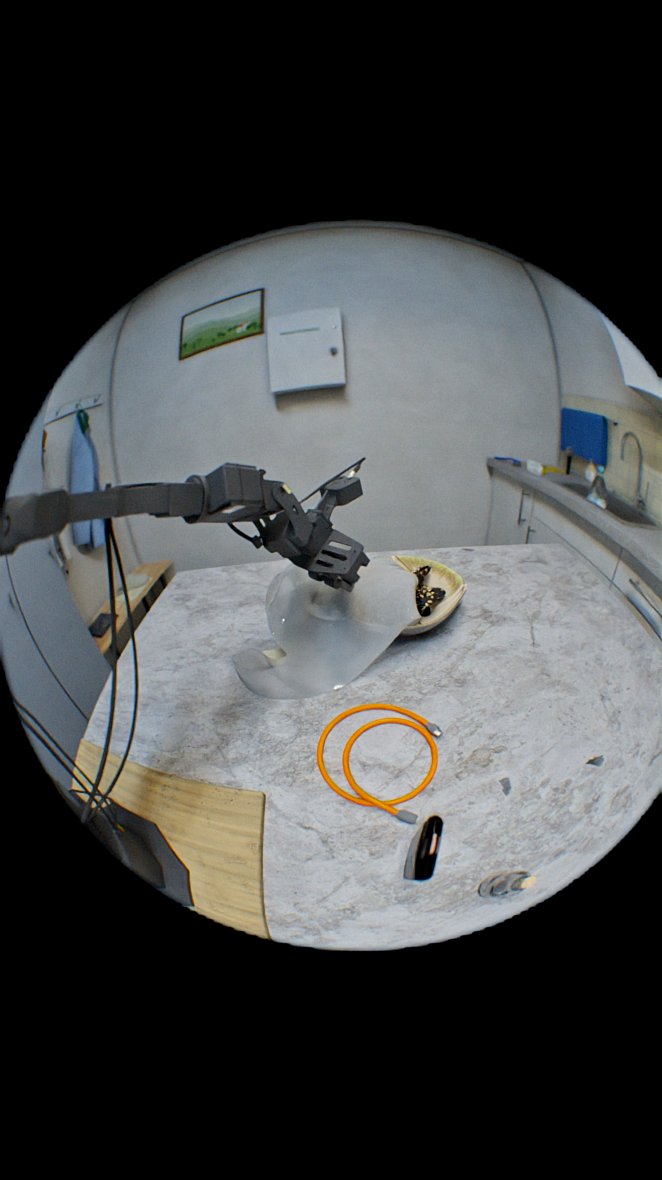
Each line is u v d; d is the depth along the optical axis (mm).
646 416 582
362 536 1780
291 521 328
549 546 802
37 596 479
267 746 351
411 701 409
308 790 297
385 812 268
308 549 380
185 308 833
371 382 1301
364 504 1675
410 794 280
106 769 244
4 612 245
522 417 1383
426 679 442
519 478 1195
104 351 694
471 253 624
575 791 225
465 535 1802
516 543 1392
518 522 1273
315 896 164
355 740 360
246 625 576
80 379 615
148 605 1742
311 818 263
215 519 264
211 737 356
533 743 314
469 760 315
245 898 137
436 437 1475
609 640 442
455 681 432
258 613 608
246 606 631
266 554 1806
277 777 311
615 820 136
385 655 492
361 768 323
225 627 572
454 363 1228
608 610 519
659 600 472
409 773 312
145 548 1706
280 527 343
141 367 1016
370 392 1332
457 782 291
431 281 892
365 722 384
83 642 736
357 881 186
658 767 154
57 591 604
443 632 528
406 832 242
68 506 110
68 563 986
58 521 99
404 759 330
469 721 367
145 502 174
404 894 164
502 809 243
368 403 1366
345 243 666
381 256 766
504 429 1434
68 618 661
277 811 268
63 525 106
